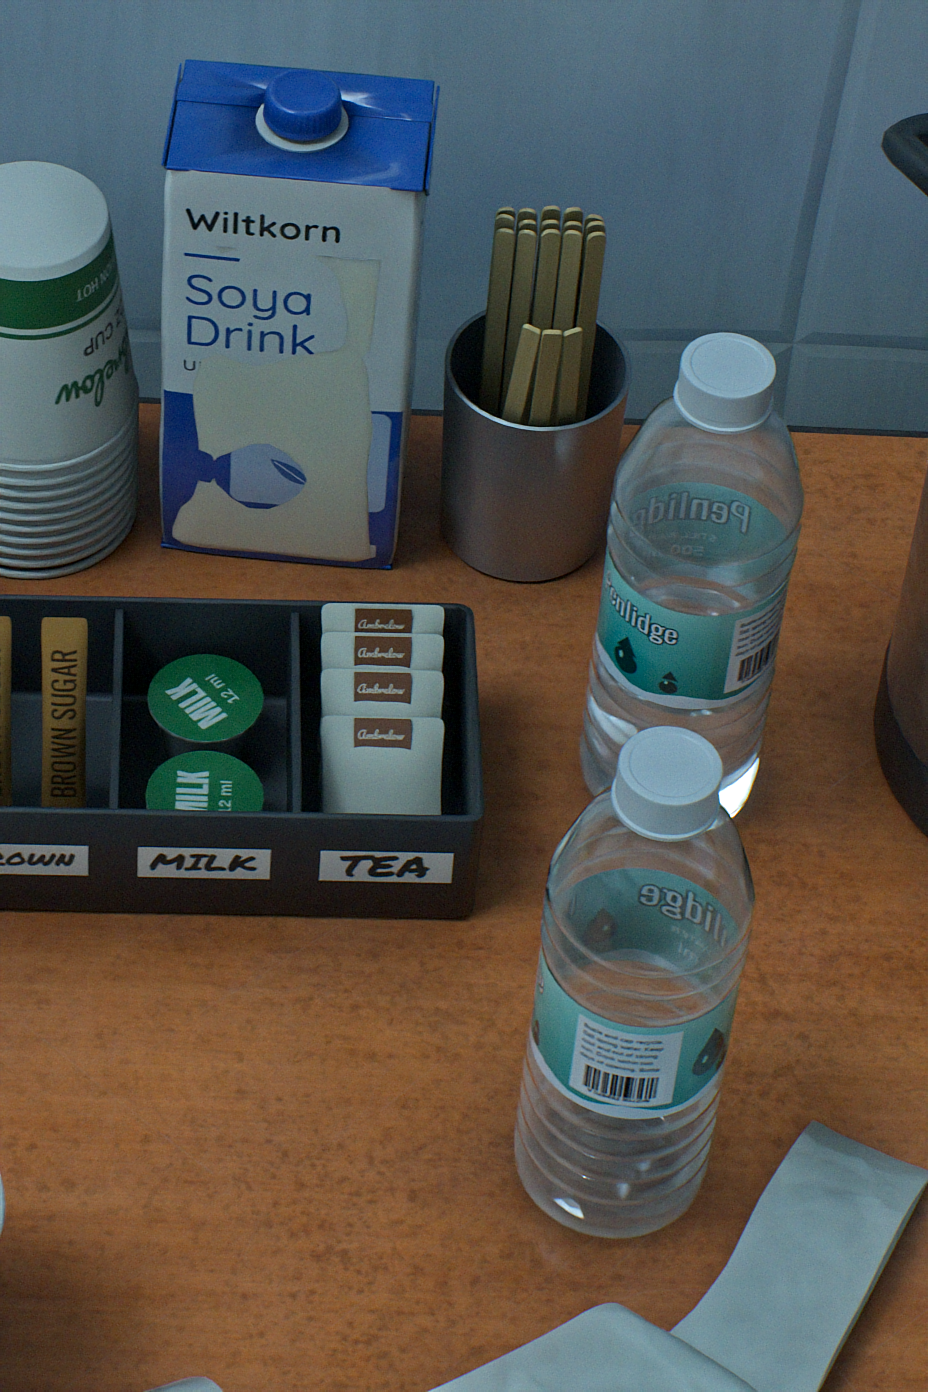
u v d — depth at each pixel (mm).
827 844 1442
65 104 1613
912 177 1323
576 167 1621
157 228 1657
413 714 1440
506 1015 1389
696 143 1609
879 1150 1351
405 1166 1345
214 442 1494
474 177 1627
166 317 1455
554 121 1604
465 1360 1293
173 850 1391
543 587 1528
